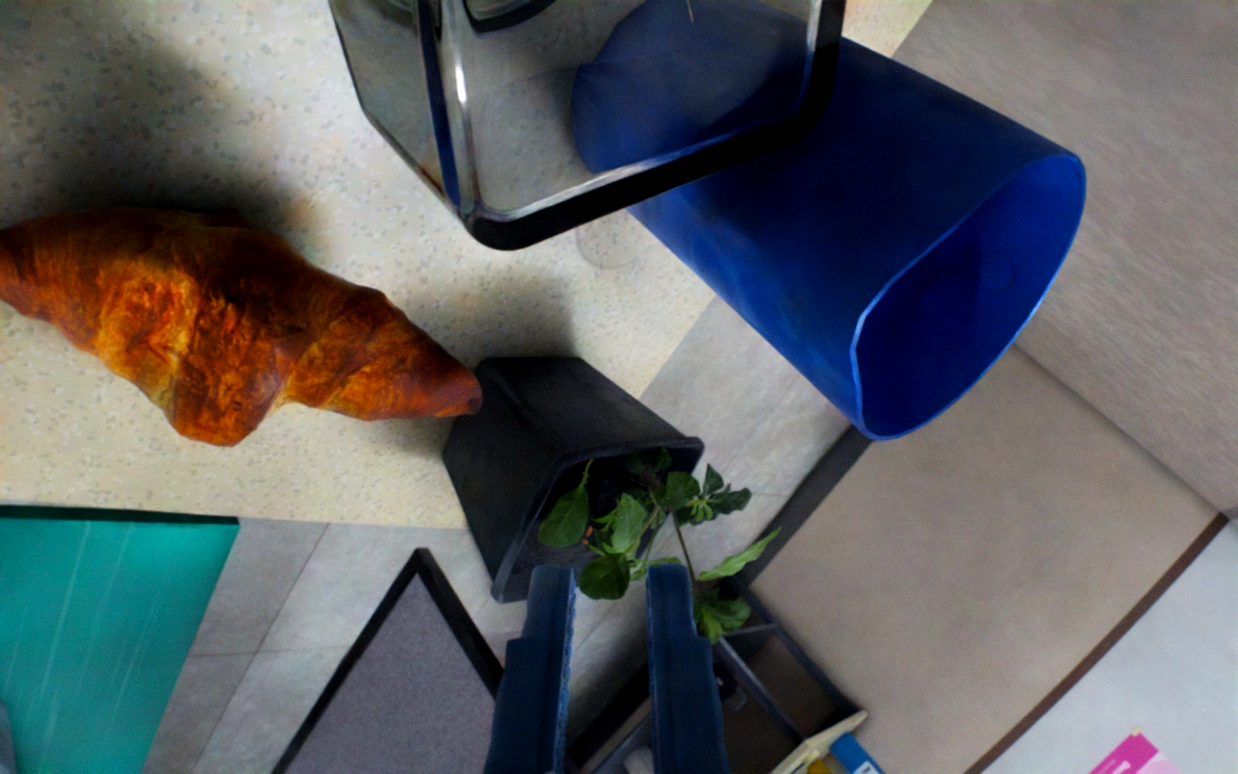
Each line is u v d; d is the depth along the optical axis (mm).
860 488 2713
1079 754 2138
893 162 208
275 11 218
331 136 257
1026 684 2274
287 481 344
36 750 382
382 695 1363
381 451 370
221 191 244
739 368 2042
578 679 2775
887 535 2629
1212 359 678
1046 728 2211
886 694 2532
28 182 202
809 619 2742
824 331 210
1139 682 2078
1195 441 1237
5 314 220
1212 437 1062
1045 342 1716
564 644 186
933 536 2535
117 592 353
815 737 2213
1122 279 688
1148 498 2156
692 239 264
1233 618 1957
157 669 404
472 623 1277
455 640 1271
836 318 201
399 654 1350
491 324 361
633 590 2544
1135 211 496
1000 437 2457
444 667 1278
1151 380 1057
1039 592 2303
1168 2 257
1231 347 594
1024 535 2361
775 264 218
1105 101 378
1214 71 274
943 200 197
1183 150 357
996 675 2334
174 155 226
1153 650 2072
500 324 365
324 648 1730
